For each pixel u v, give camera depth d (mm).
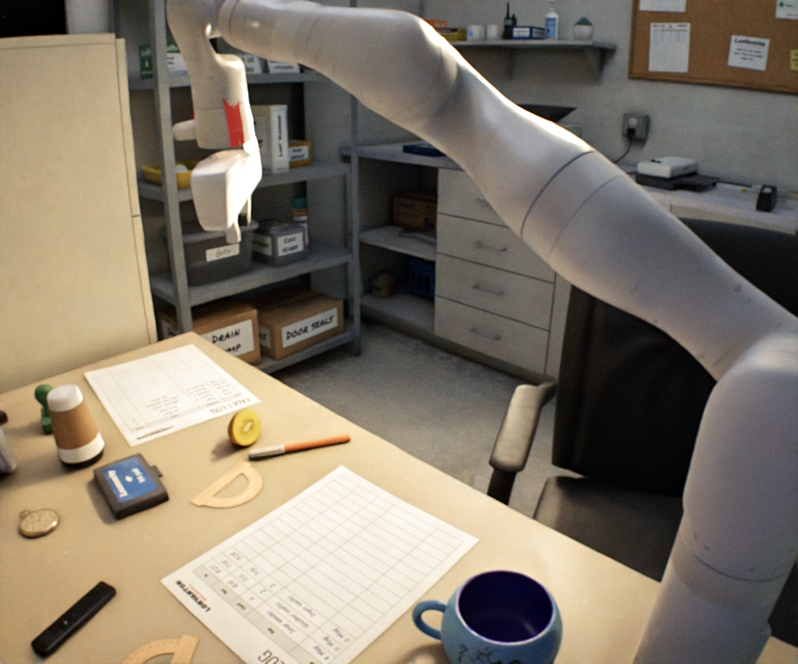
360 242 3155
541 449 2103
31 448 796
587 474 1201
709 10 2075
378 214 3196
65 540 630
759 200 1686
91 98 962
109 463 748
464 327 2668
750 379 339
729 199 1859
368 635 532
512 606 549
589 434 1170
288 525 676
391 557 631
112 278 1086
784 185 2086
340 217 3043
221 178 705
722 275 401
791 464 326
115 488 700
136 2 1994
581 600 568
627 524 1081
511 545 648
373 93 495
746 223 1718
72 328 1050
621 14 2339
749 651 405
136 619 535
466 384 2559
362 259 3200
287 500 720
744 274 1008
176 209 1954
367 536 662
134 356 1088
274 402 942
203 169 715
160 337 2471
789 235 990
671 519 1086
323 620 548
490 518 691
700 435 378
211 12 645
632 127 2417
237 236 807
